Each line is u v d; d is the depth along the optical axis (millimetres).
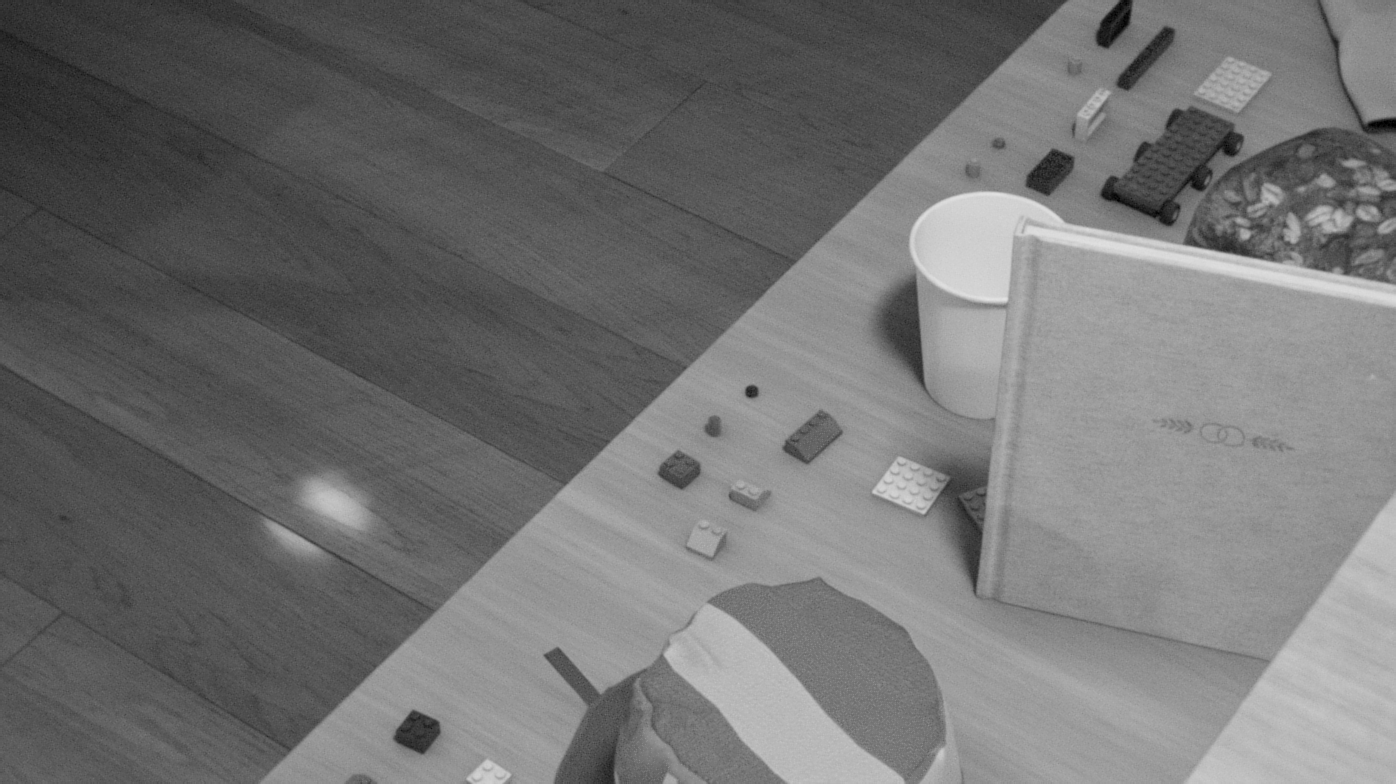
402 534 2435
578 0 3024
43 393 2567
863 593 1397
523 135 2851
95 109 2882
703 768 1187
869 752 1193
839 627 1241
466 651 1369
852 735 1197
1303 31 1748
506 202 2770
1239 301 1210
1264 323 1214
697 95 2899
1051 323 1251
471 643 1373
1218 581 1335
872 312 1553
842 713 1204
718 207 2764
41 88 2909
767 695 1209
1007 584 1381
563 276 2688
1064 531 1343
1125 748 1324
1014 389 1289
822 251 1592
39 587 2389
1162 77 1713
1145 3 1770
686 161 2818
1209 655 1367
